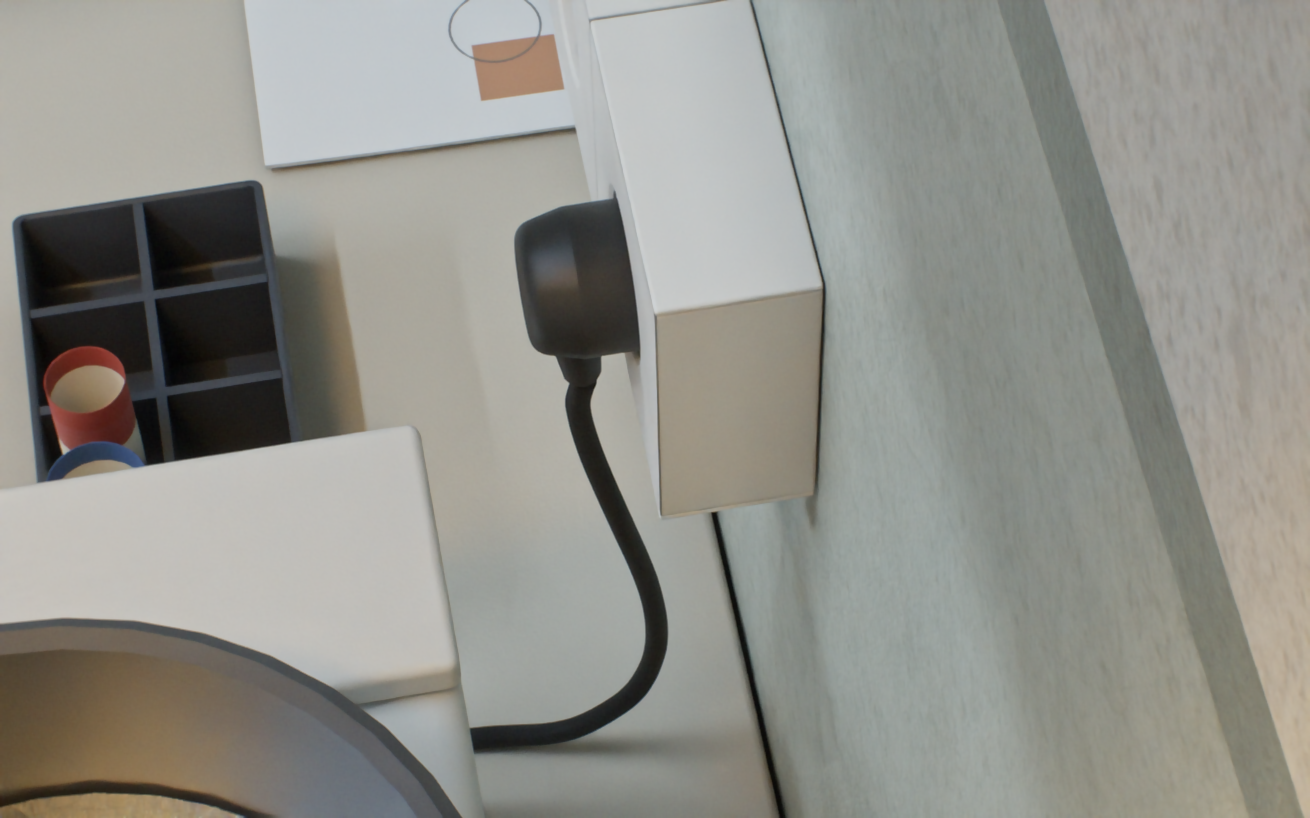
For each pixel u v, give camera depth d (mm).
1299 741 426
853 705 829
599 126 824
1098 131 481
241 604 823
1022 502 579
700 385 786
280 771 774
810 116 748
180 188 1139
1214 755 471
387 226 1129
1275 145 395
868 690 799
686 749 1021
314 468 844
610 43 802
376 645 816
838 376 767
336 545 832
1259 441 422
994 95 549
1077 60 487
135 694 770
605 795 1013
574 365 835
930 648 699
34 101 1160
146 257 1073
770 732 1020
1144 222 463
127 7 1182
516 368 1097
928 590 690
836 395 775
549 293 801
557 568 1056
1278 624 427
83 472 1001
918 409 668
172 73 1165
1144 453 484
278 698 751
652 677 980
